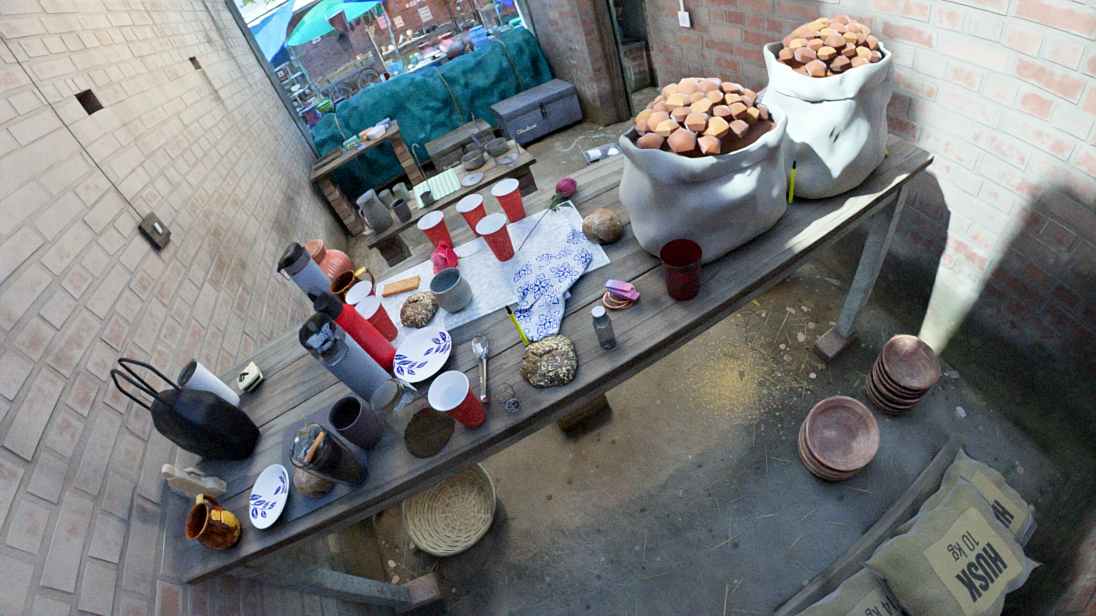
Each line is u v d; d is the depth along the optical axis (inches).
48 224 23.95
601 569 52.15
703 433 62.65
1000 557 25.03
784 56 30.40
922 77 39.52
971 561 26.30
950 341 53.64
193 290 47.22
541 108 139.98
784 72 30.09
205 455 30.89
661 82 98.83
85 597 14.80
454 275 37.93
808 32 28.31
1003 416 45.68
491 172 79.46
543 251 40.57
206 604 25.16
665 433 64.49
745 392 65.29
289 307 76.40
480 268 41.35
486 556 56.98
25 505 13.82
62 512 16.58
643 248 35.15
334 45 338.61
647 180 29.97
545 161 137.68
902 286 60.34
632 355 30.09
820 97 28.96
